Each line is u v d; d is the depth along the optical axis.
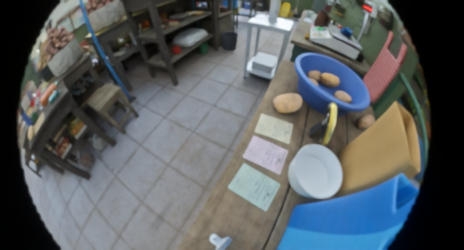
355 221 0.105
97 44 0.957
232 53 2.261
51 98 0.562
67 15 1.666
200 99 1.622
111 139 1.215
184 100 1.620
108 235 0.761
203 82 1.805
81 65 0.957
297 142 0.427
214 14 1.767
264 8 4.291
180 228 0.875
